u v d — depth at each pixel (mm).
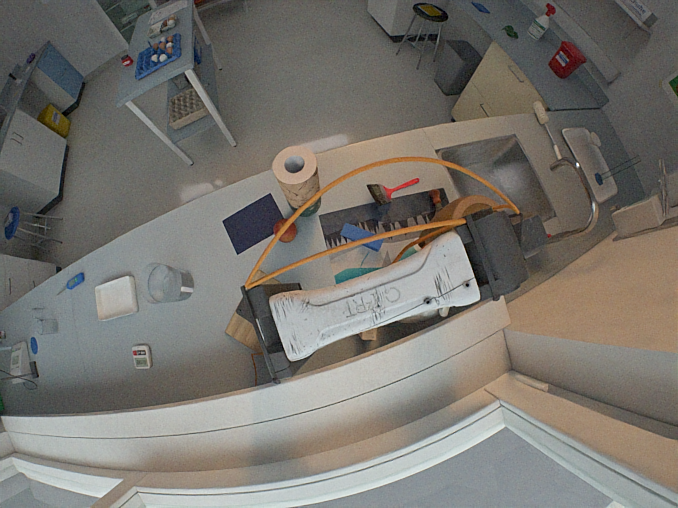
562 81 872
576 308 342
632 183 768
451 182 737
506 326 456
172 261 691
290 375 202
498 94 1149
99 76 2038
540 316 407
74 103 1864
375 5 1788
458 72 1543
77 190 1718
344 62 1916
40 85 1319
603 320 250
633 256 354
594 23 592
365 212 716
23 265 1105
